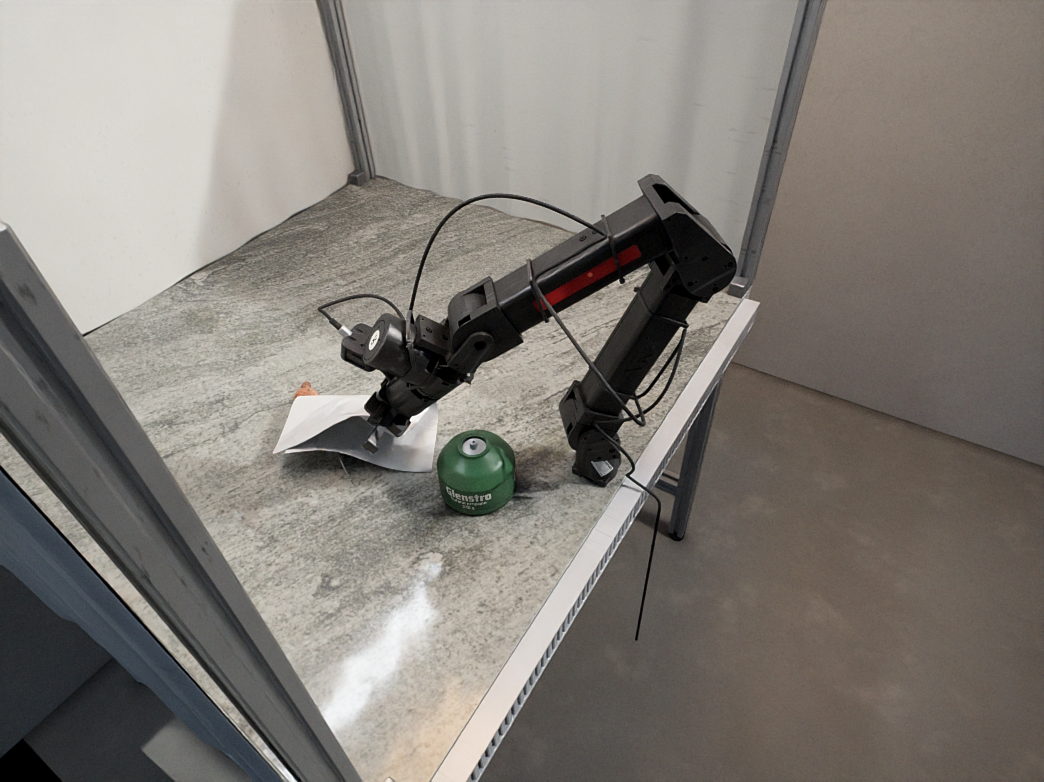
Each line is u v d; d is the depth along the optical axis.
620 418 0.824
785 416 2.121
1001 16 1.410
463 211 1.503
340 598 0.802
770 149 1.058
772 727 1.448
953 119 1.556
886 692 1.494
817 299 2.005
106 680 1.587
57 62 1.038
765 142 1.056
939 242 1.727
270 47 1.326
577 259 0.665
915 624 1.605
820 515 1.841
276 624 0.781
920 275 1.801
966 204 1.644
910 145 1.633
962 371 1.897
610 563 1.754
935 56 1.506
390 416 0.799
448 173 1.513
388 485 0.927
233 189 1.371
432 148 1.494
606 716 1.475
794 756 1.406
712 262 0.668
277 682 0.374
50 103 1.046
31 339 0.205
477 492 0.847
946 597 1.653
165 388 1.097
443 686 0.720
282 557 0.848
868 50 1.566
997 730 1.433
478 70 1.312
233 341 1.182
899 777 1.374
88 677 1.588
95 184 1.139
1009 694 1.485
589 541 0.849
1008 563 1.716
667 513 1.864
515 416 1.016
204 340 1.188
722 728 1.449
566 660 1.569
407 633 0.766
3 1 0.960
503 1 1.190
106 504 0.241
